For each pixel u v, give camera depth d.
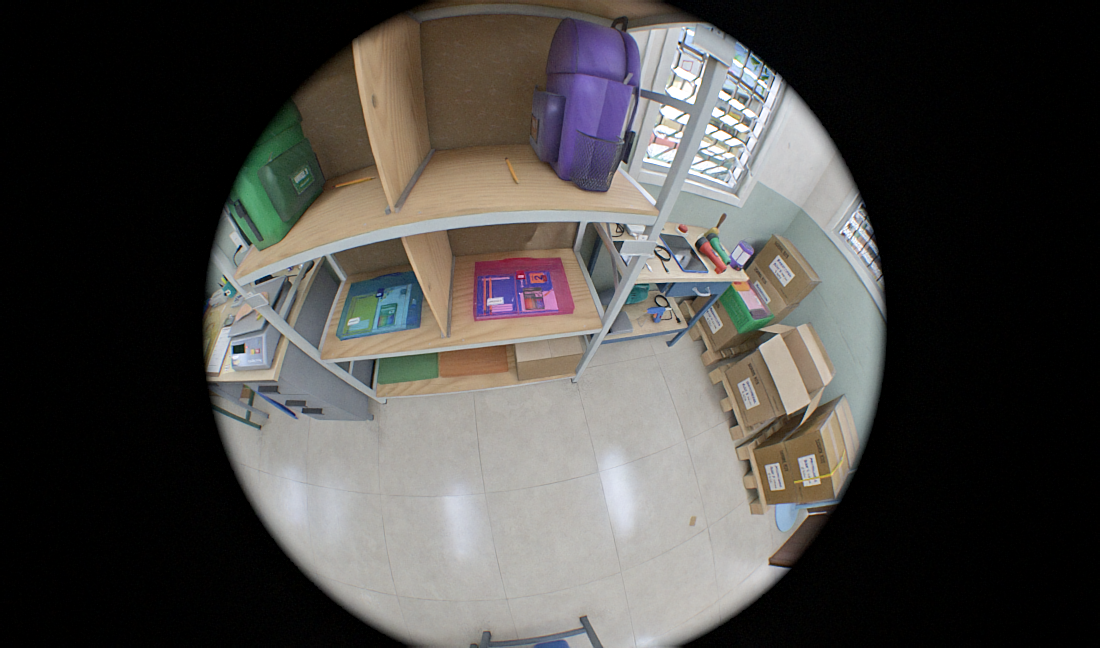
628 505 0.980
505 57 0.377
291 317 0.547
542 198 0.413
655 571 0.754
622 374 1.398
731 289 1.207
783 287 1.041
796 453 0.704
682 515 0.933
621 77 0.273
